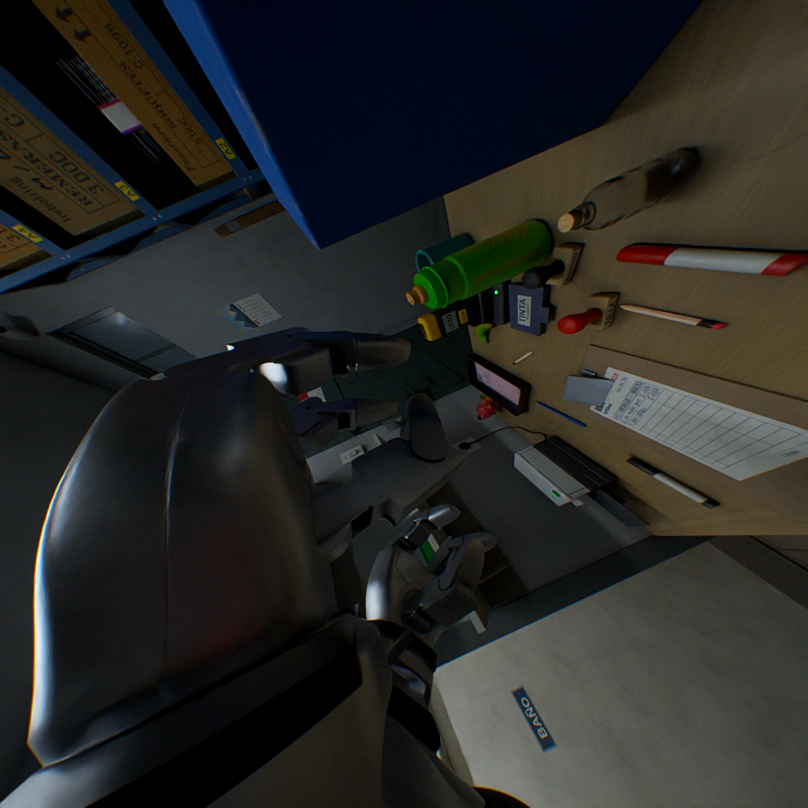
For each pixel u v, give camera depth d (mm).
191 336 1492
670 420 331
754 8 128
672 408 317
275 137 111
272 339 91
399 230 1451
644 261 227
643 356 306
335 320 1747
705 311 227
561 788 920
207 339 1538
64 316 1216
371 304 1751
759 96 141
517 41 116
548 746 990
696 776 860
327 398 1507
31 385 1244
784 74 132
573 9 114
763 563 1154
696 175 179
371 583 213
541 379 534
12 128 635
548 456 622
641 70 164
